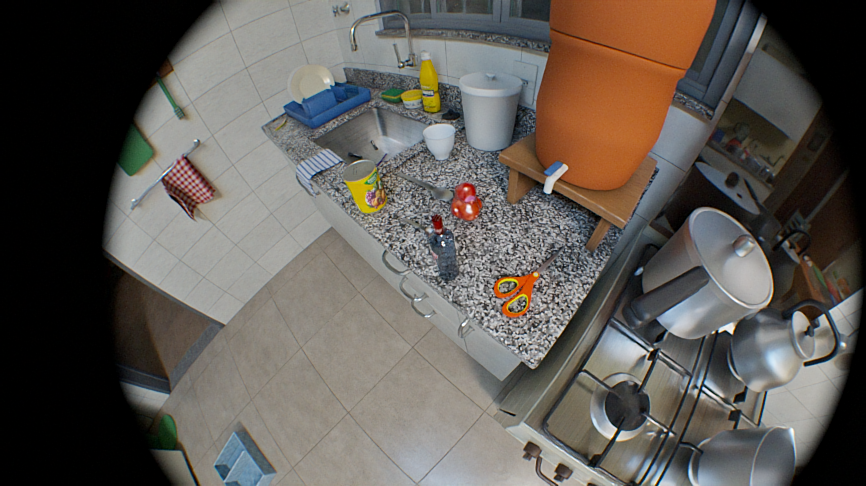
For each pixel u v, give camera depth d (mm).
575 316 814
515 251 499
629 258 530
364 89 905
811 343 228
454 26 591
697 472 283
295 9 625
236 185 950
